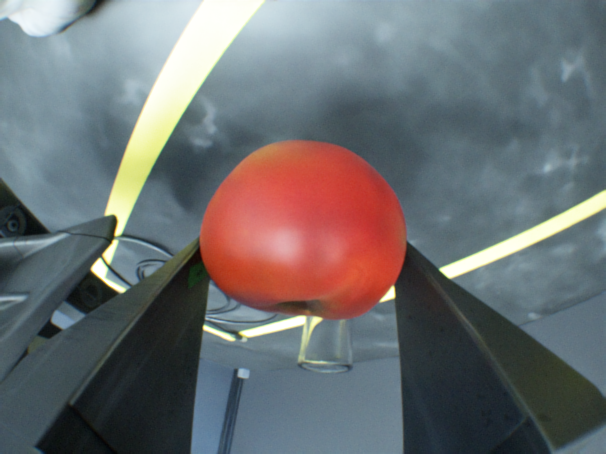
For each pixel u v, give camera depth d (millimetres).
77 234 68
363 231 62
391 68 115
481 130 130
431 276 67
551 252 201
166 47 116
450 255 225
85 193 220
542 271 227
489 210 176
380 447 409
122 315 51
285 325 413
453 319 54
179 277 71
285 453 551
